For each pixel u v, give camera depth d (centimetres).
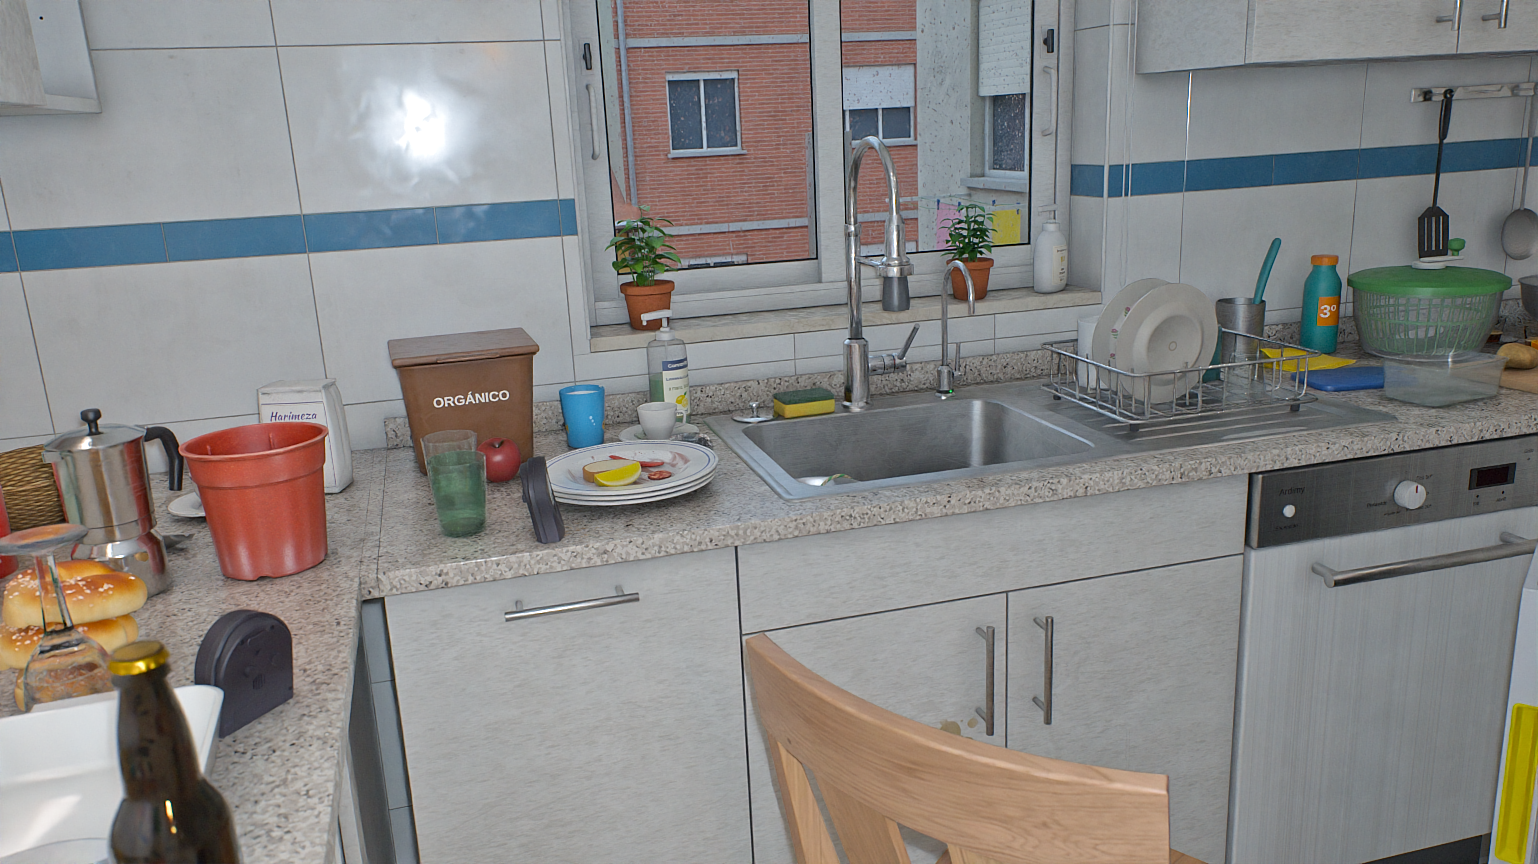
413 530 155.0
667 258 209.6
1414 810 202.4
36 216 175.5
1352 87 233.4
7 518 146.5
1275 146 231.8
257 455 134.0
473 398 177.0
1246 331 225.4
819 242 225.1
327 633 124.0
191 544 153.7
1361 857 201.5
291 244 186.0
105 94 174.3
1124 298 193.6
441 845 155.2
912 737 101.1
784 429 202.0
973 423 211.5
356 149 185.4
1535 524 194.3
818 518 154.7
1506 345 206.7
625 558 148.5
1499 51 201.7
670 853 165.2
